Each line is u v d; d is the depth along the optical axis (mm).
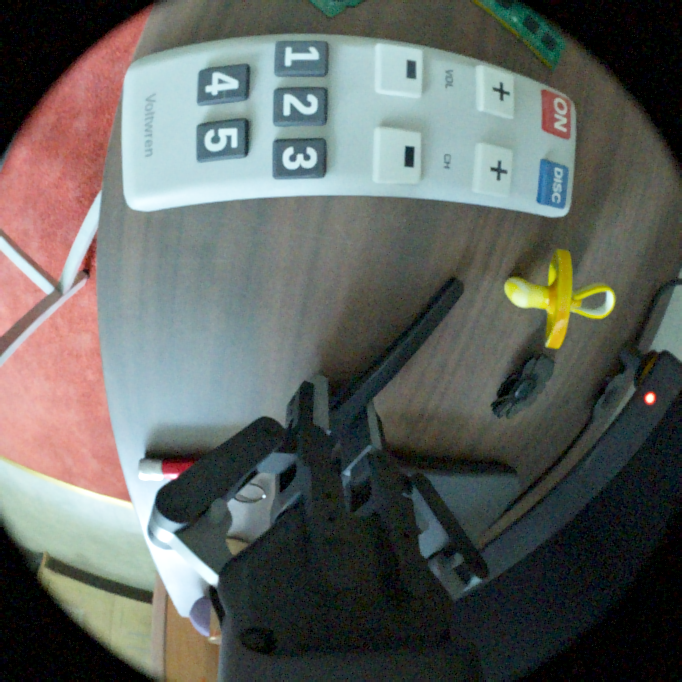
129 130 87
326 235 140
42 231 540
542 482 282
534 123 104
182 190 103
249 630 59
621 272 173
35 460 865
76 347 698
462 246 151
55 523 1080
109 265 129
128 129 87
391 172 108
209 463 92
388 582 86
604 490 130
